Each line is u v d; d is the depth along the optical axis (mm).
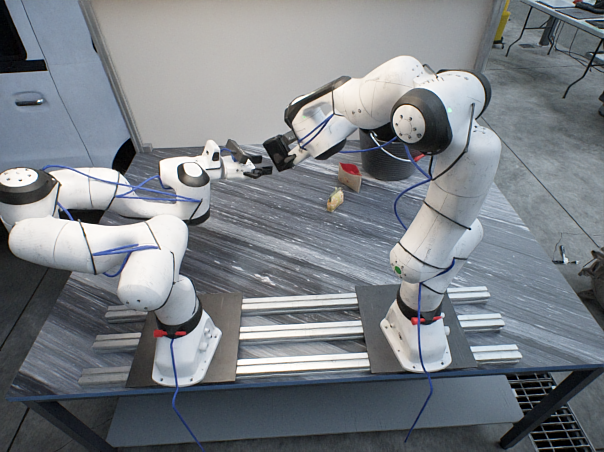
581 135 3598
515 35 5977
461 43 1652
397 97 700
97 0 1470
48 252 761
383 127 1788
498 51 5430
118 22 1527
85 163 2221
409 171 1660
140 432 1486
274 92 1764
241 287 1252
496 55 5307
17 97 1935
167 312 890
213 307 1139
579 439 1665
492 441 1647
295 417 1516
